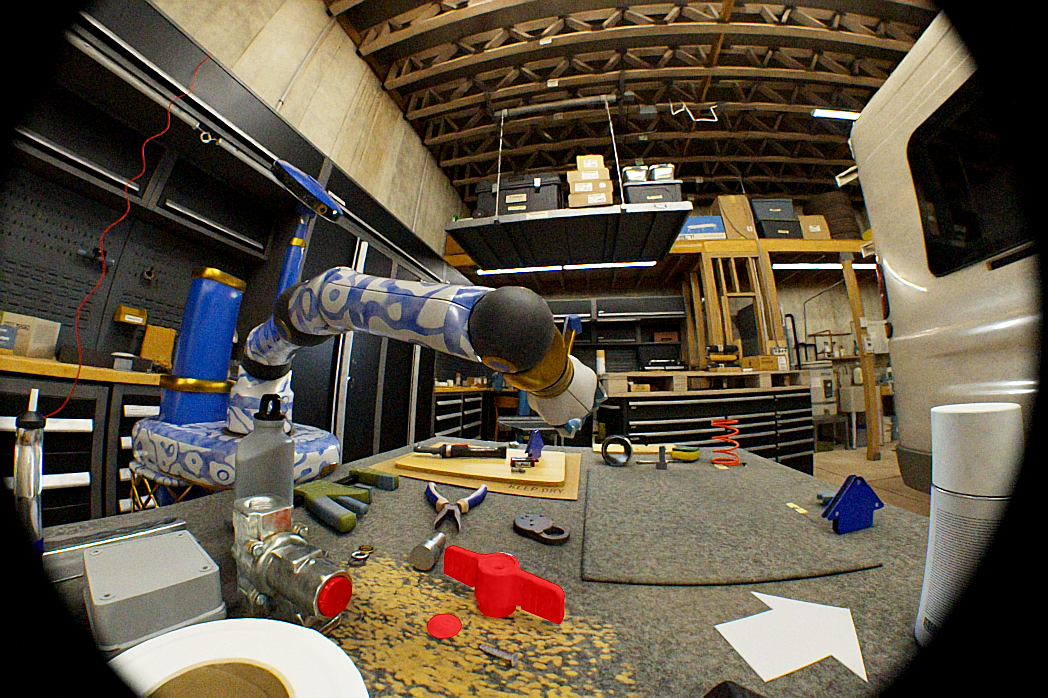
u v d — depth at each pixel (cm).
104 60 44.1
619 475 65.9
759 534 31.2
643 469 71.4
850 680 8.6
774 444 183.3
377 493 50.4
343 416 159.9
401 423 220.3
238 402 48.5
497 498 53.1
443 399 291.2
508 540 37.1
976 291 56.5
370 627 18.7
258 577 16.1
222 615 14.7
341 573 17.7
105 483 51.5
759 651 13.9
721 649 15.2
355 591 23.0
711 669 13.6
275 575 16.4
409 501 48.5
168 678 6.2
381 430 196.4
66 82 43.9
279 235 148.6
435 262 283.7
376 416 192.4
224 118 89.3
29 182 46.0
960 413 10.5
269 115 110.8
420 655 16.5
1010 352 43.3
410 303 25.5
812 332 372.4
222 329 59.5
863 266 290.6
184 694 6.4
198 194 105.2
